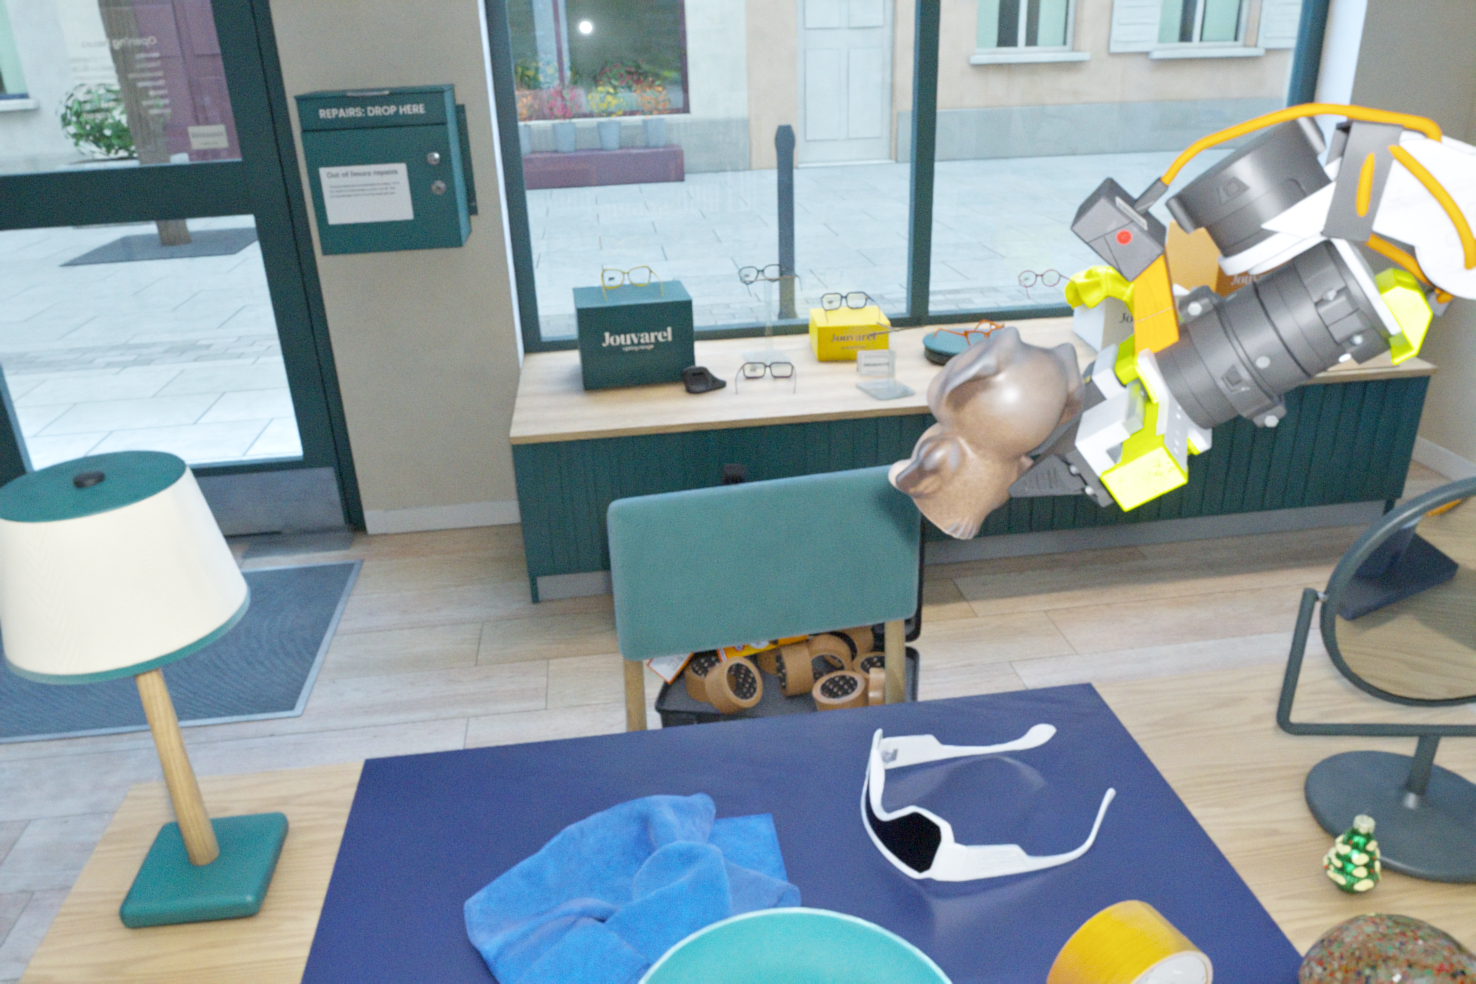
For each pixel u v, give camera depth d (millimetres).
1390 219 459
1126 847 807
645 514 1257
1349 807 816
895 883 782
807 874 794
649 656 1336
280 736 2224
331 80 2623
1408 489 3164
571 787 895
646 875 754
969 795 869
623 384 2793
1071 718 959
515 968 712
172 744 747
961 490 598
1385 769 853
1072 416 606
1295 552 2822
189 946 747
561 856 785
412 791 896
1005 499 617
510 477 3107
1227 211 492
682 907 724
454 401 2994
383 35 2598
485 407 3012
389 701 2330
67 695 2379
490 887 766
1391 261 3194
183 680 2423
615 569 1282
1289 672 774
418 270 2837
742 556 1308
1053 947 722
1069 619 2553
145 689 726
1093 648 2432
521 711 2282
